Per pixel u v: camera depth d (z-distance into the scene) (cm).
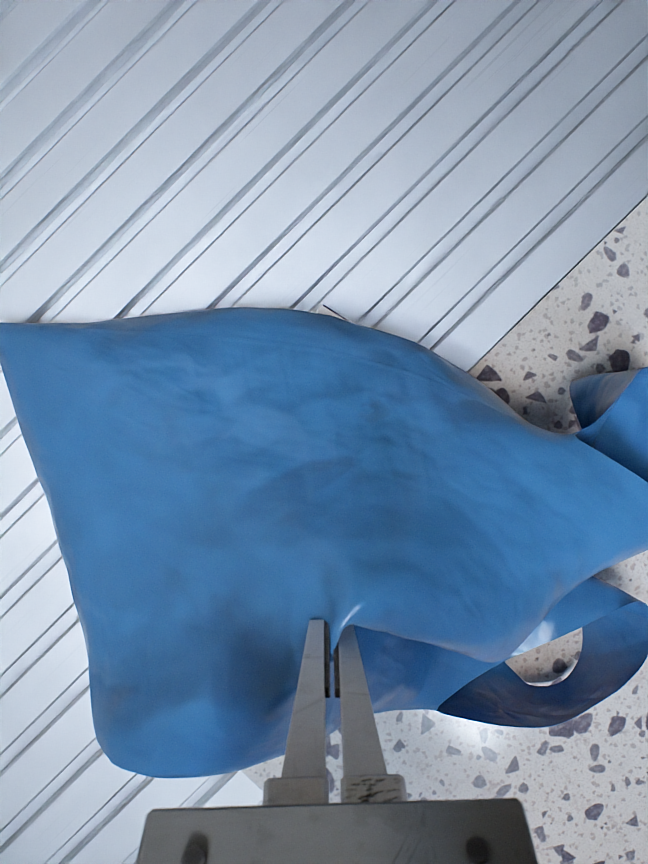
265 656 28.0
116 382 35.6
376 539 27.4
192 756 28.2
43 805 44.9
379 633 33.6
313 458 31.3
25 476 42.5
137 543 33.8
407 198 43.4
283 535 29.3
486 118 43.2
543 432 32.5
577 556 31.1
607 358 43.4
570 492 31.4
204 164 42.7
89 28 40.7
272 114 41.5
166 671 30.0
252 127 41.5
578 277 42.9
